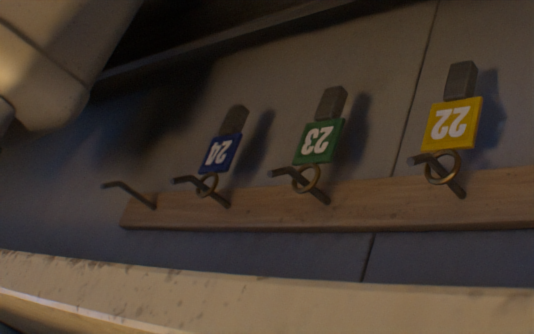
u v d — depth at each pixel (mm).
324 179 515
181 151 680
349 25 634
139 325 177
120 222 639
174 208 594
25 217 835
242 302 158
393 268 419
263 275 488
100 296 198
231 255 525
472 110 400
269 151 583
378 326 130
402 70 541
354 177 496
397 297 132
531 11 491
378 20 609
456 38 525
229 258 524
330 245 466
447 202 409
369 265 433
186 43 665
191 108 726
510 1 513
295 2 572
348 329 134
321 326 138
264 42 717
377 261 431
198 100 727
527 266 361
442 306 124
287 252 488
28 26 494
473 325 117
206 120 688
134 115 810
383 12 612
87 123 895
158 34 730
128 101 850
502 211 379
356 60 590
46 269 231
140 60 722
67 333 284
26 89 486
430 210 413
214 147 554
